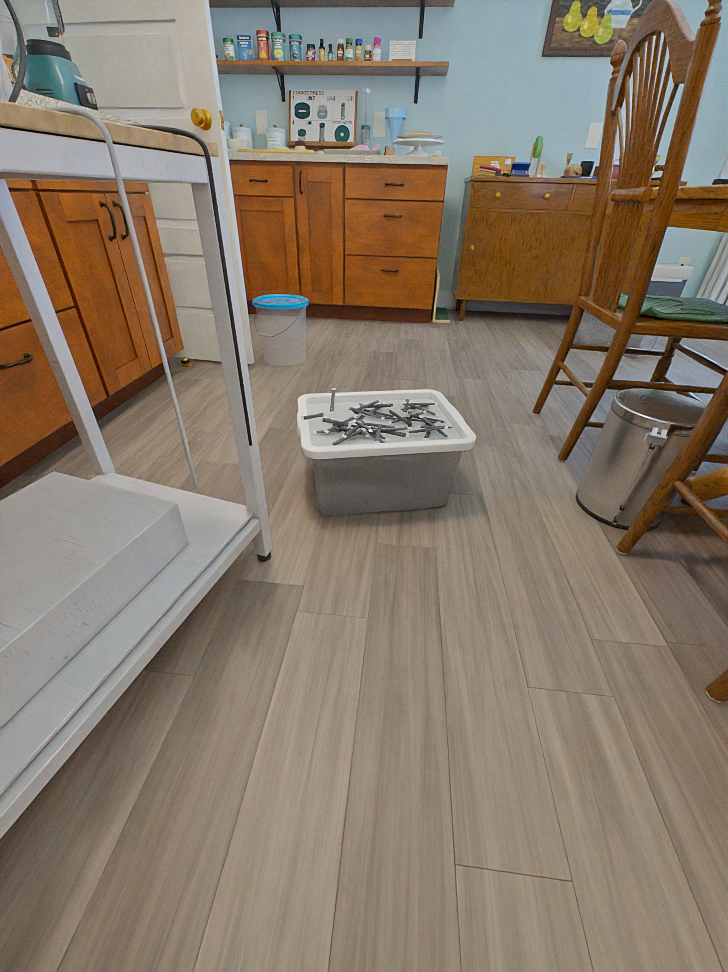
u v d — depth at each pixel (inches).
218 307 25.85
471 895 20.42
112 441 56.54
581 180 96.53
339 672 29.84
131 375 62.41
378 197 97.03
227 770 24.59
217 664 30.12
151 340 66.64
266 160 94.82
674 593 36.75
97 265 54.24
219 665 30.06
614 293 47.71
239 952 18.70
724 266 110.86
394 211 98.26
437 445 39.37
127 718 26.88
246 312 77.42
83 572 23.97
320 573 37.65
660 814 23.34
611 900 20.40
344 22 98.30
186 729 26.41
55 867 20.89
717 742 26.57
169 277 75.92
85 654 24.07
